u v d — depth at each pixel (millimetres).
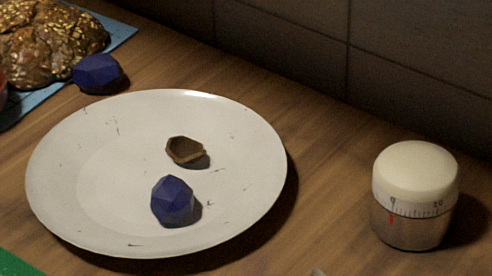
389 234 779
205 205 819
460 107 882
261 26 980
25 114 919
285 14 953
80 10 995
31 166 835
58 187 827
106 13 1044
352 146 879
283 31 965
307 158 868
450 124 898
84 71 926
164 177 811
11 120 910
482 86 856
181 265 778
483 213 814
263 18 973
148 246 771
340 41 927
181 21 1047
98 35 982
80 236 776
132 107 898
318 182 845
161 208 790
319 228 805
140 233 795
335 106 921
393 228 773
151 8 1066
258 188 818
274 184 814
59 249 793
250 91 941
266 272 770
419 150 776
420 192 748
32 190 814
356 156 869
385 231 781
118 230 797
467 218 810
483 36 830
